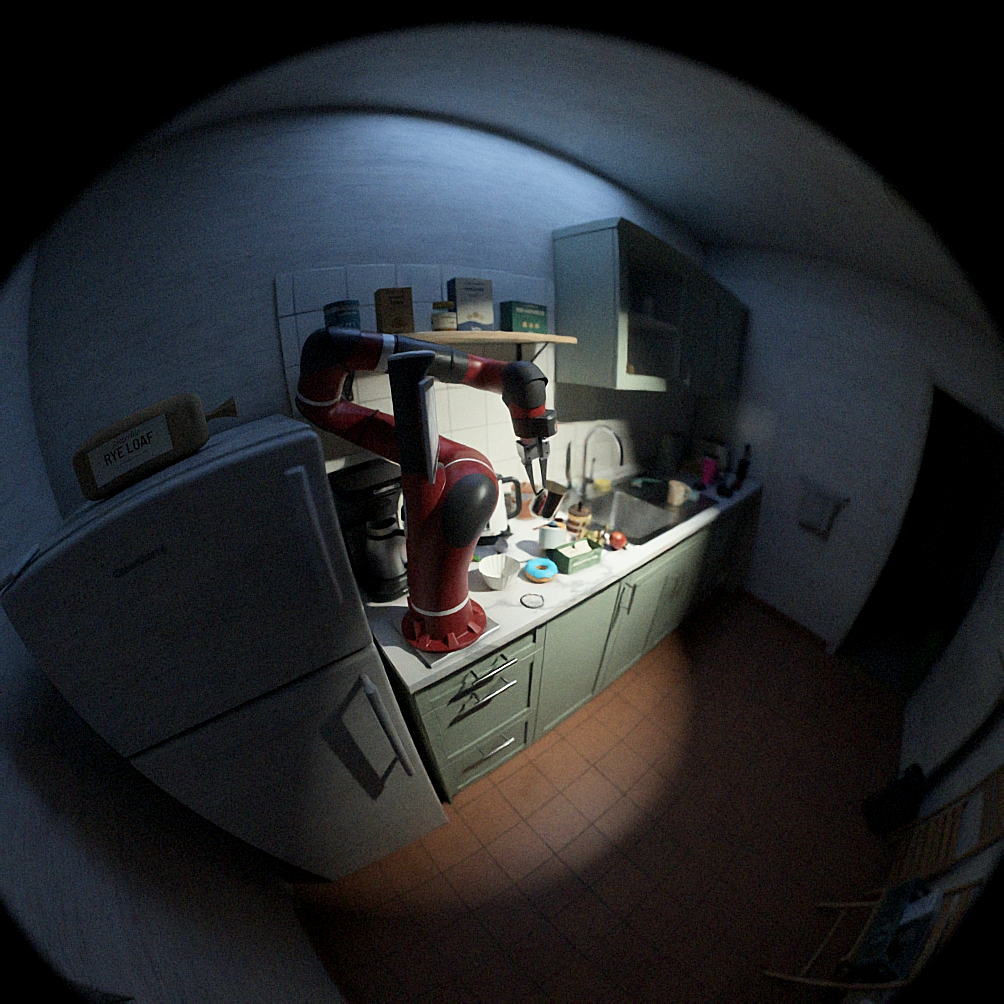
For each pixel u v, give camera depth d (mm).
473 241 771
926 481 1470
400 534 911
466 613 808
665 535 1230
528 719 1257
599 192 793
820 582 1706
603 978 674
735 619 2133
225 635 408
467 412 1133
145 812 463
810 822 952
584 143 499
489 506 651
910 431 798
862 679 1510
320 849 808
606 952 763
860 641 1784
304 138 251
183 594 346
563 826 1217
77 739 344
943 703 718
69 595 226
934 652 1042
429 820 1105
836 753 1182
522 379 651
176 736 415
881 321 607
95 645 271
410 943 829
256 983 341
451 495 630
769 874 838
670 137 314
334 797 724
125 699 325
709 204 726
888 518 1137
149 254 271
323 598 485
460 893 1007
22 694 211
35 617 187
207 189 231
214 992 208
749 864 909
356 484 793
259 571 405
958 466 1008
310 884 979
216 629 396
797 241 660
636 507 1532
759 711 1524
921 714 926
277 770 576
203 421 403
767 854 916
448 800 1330
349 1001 556
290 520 402
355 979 672
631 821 1196
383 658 981
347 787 734
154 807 512
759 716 1499
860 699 1395
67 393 324
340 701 598
